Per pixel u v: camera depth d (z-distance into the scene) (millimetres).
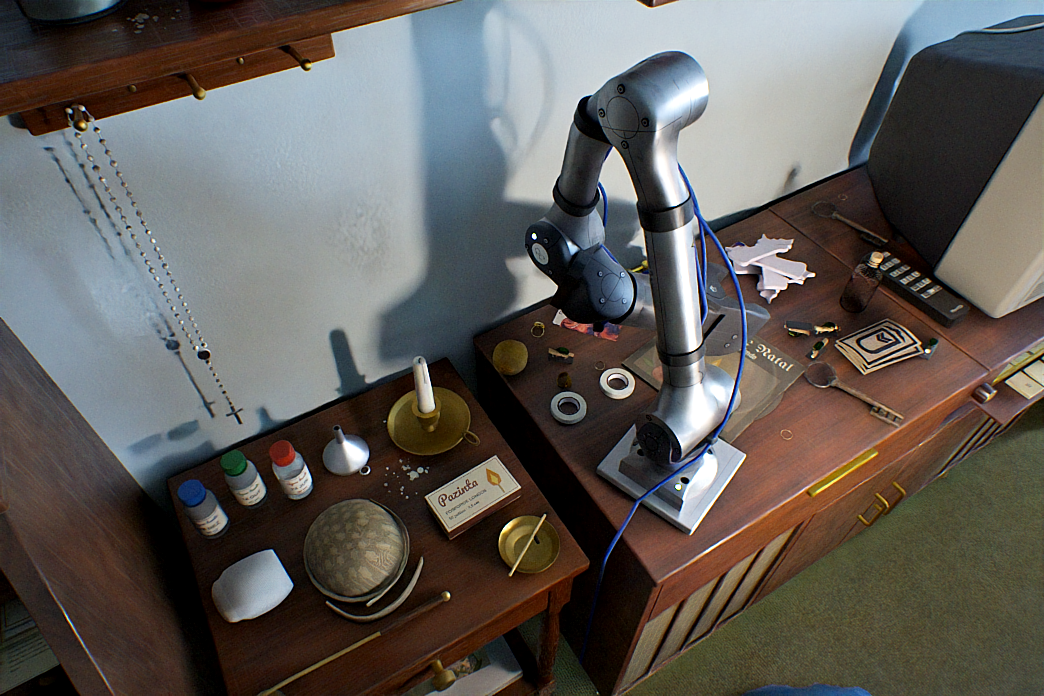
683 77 554
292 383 900
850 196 1220
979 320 1016
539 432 907
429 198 815
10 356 614
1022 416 1814
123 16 444
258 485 825
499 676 1184
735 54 924
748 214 1211
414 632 745
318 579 772
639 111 545
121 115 581
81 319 685
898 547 1576
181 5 455
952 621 1463
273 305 799
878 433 886
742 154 1083
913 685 1380
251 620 755
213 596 731
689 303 666
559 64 784
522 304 1044
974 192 958
